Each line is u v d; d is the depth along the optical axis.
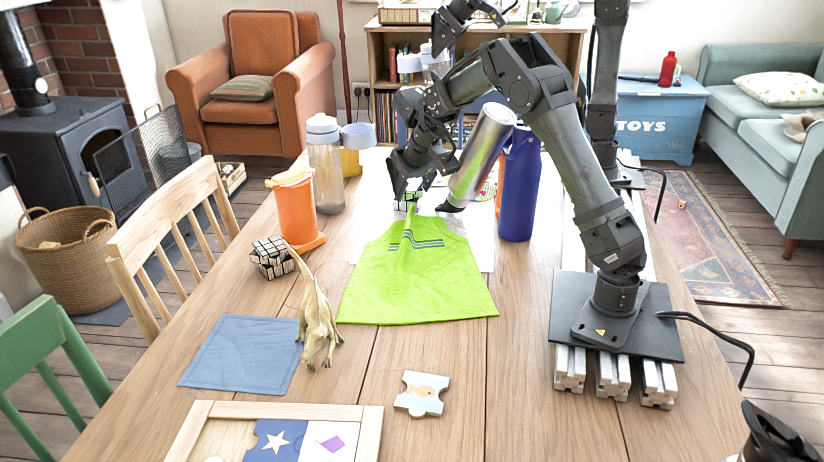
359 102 3.673
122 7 2.613
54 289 1.997
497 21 1.207
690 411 0.730
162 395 0.771
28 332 0.738
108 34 2.529
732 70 3.093
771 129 2.486
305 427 0.705
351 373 0.800
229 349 0.847
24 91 2.233
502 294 0.957
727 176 3.041
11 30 2.130
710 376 0.783
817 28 3.088
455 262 1.036
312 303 0.786
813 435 1.564
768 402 1.669
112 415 0.742
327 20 3.418
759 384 1.732
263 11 3.155
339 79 3.607
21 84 2.218
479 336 0.865
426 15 2.917
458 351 0.836
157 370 0.814
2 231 2.019
